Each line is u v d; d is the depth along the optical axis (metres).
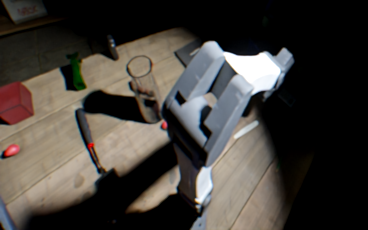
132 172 0.133
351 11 2.459
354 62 2.899
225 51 0.611
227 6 1.774
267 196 0.407
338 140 1.914
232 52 0.643
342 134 2.033
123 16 0.506
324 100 0.959
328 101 0.980
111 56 0.162
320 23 2.761
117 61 0.178
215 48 0.155
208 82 0.152
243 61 0.214
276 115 0.651
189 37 0.471
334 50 2.893
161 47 0.340
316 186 1.305
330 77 1.161
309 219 1.033
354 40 2.756
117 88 0.162
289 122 0.681
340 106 2.382
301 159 0.605
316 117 0.826
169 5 0.930
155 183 0.171
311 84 0.963
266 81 0.308
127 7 0.463
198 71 0.133
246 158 0.437
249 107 0.568
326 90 1.030
